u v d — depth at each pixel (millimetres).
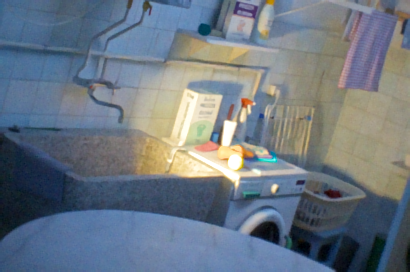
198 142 4124
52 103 3607
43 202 3145
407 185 1419
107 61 3713
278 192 4040
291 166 4230
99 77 3768
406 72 5217
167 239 2989
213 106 4128
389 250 1431
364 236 5312
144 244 2836
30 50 3429
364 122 5379
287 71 4887
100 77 3726
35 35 3424
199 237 3104
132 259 2679
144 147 3961
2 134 3363
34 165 3156
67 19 3525
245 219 3928
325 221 4676
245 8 4173
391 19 4594
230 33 4150
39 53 3469
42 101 3561
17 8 3316
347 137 5451
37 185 3137
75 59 3627
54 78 3571
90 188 3058
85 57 3585
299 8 4388
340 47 5250
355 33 4368
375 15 4458
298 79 5002
